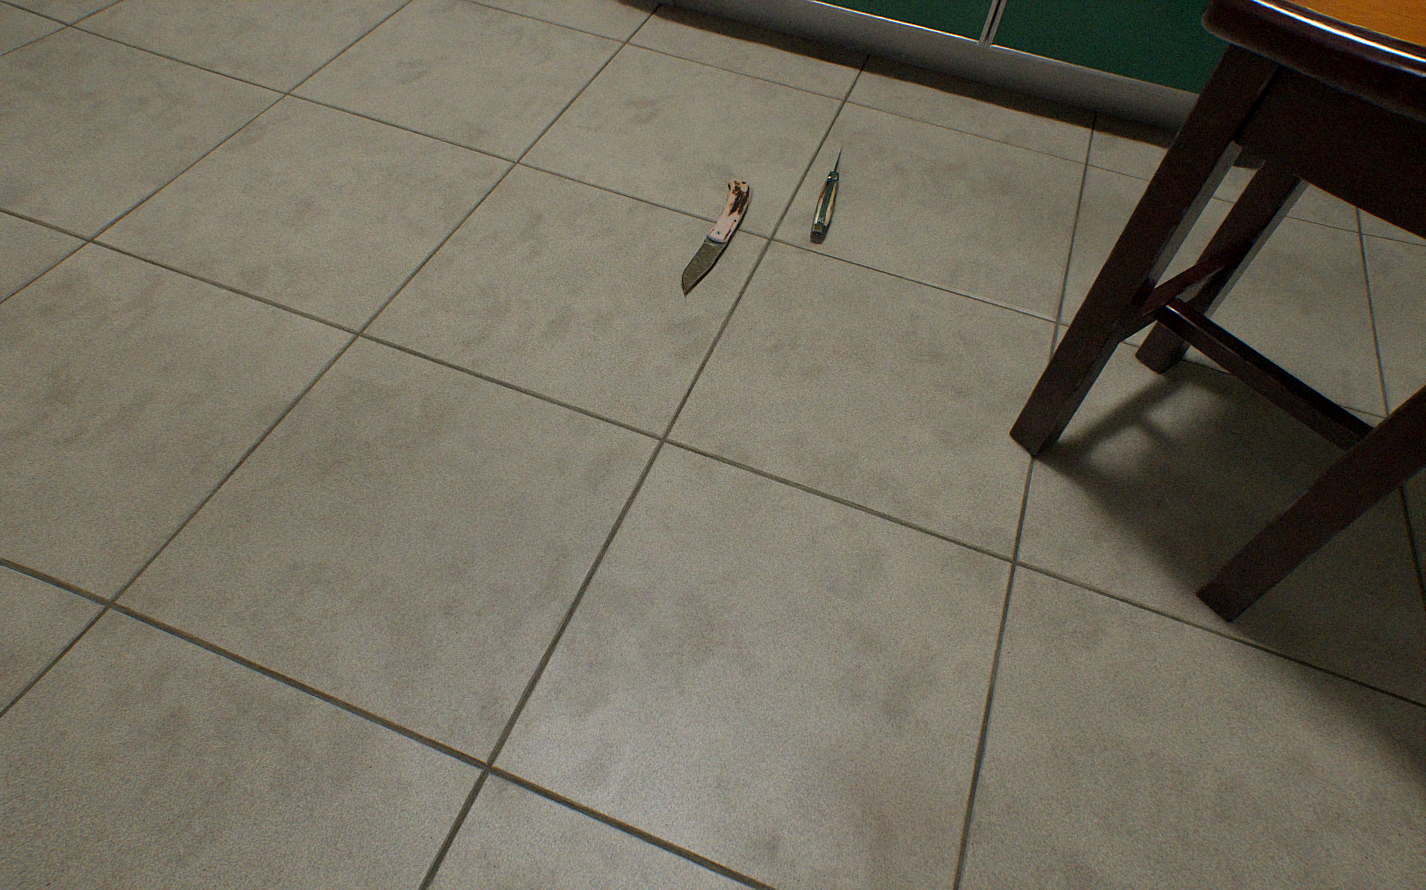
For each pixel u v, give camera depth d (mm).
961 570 785
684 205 1087
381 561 751
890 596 763
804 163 1159
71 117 1109
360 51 1255
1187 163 629
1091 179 1179
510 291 969
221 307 924
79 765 634
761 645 726
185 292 934
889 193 1130
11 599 708
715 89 1257
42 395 836
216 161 1076
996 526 817
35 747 641
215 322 910
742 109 1230
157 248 973
